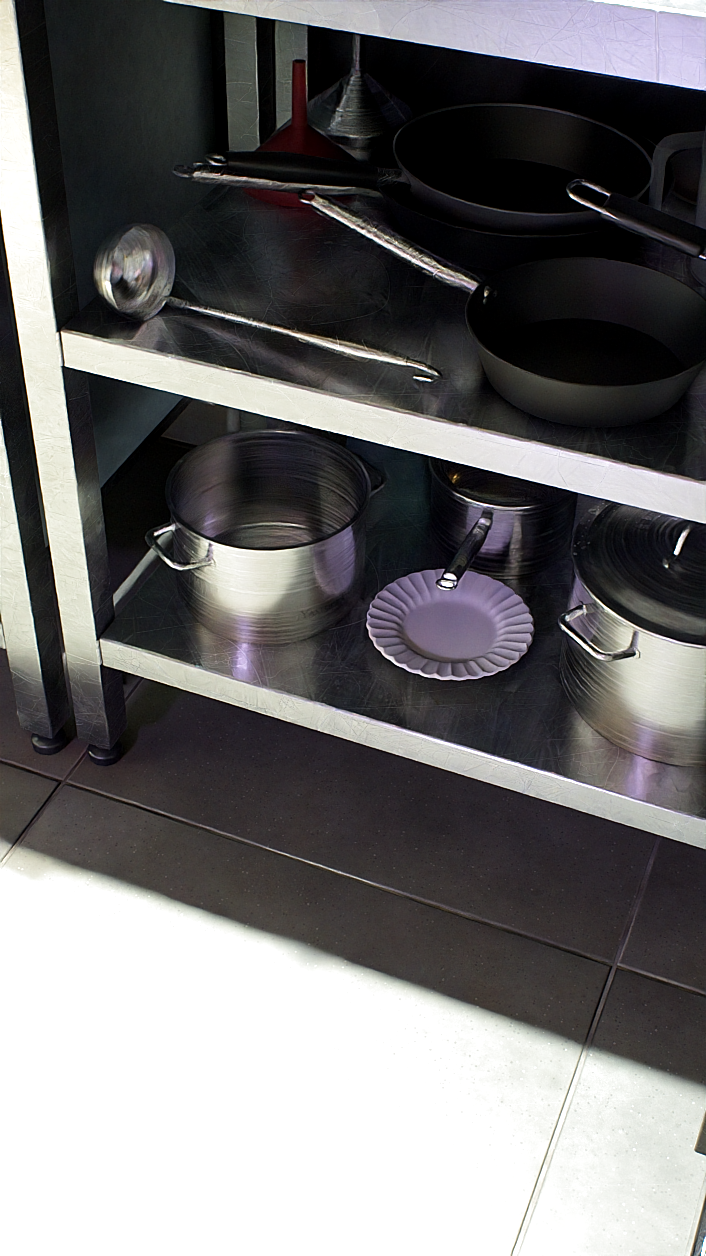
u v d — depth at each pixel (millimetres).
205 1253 1239
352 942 1471
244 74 1663
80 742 1665
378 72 1650
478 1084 1357
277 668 1478
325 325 1288
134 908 1498
